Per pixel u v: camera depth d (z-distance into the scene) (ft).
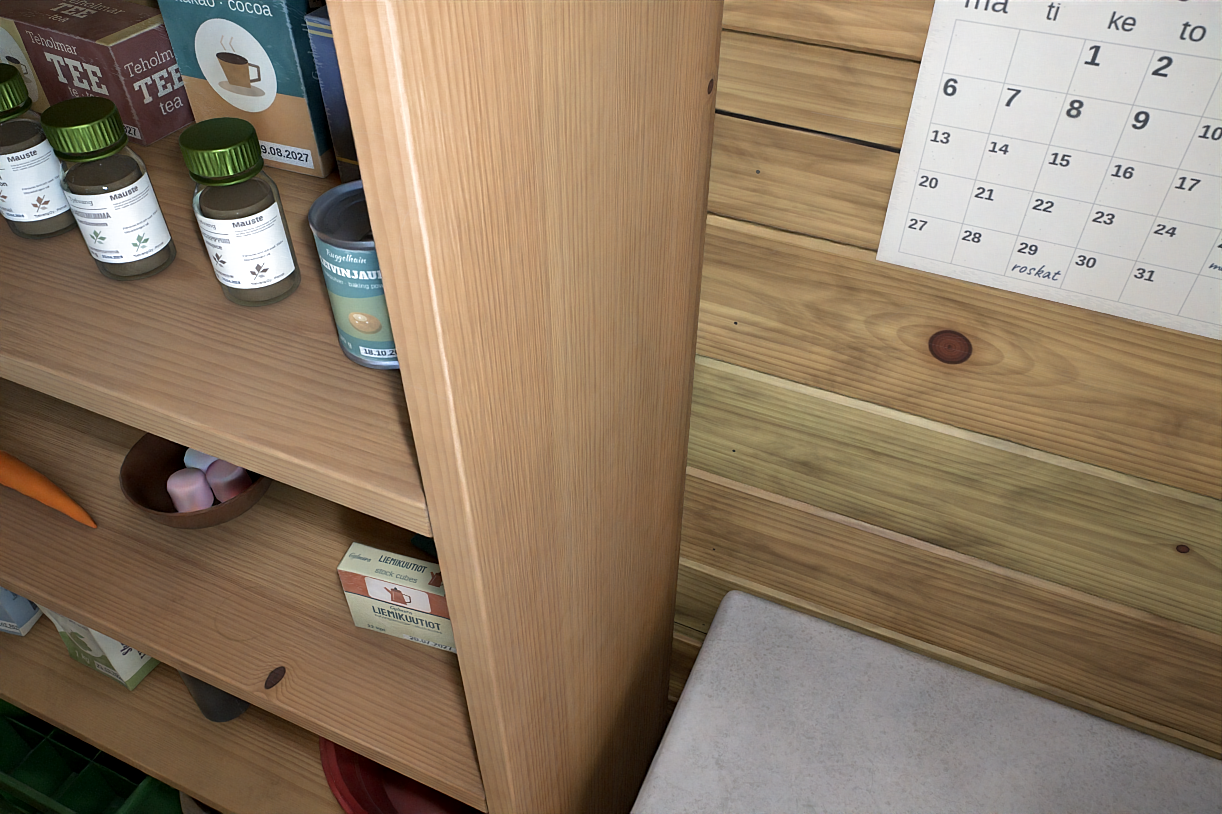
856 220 1.900
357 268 1.426
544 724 1.964
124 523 2.526
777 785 2.309
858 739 2.398
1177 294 1.712
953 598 2.473
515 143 1.126
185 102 2.180
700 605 2.965
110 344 1.608
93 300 1.701
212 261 1.639
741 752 2.371
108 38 1.993
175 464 2.608
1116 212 1.665
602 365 1.659
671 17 1.493
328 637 2.267
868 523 2.451
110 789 5.061
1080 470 2.058
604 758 2.639
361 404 1.499
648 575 2.500
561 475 1.621
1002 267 1.819
